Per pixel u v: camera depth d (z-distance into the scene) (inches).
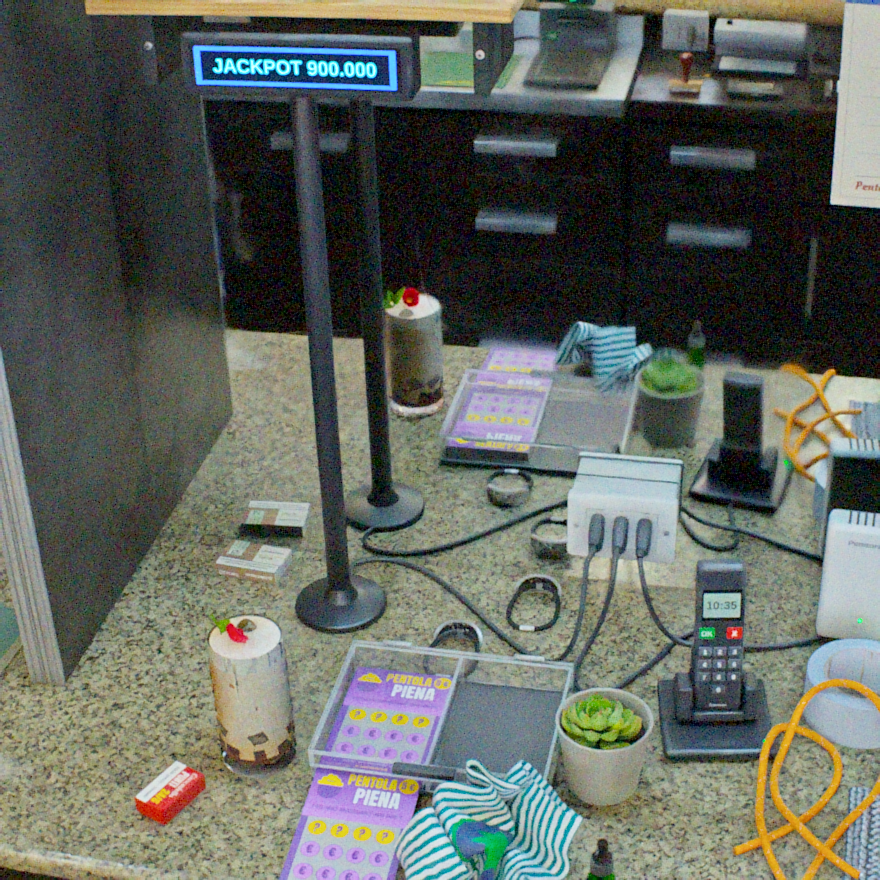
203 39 57.69
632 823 58.88
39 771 62.04
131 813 59.99
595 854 54.07
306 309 63.13
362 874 56.84
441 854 54.88
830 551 64.62
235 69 57.99
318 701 65.37
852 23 45.90
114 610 70.94
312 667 67.25
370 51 56.60
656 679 65.90
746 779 60.63
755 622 68.88
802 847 57.42
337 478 66.96
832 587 65.42
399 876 56.98
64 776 61.78
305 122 58.93
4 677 67.05
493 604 70.61
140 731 64.00
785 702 64.34
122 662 67.80
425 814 55.53
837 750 61.77
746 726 62.40
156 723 64.41
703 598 61.26
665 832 58.41
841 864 56.05
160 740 63.52
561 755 62.20
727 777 60.77
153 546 75.11
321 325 63.24
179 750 63.00
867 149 47.73
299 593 71.20
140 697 65.81
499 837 55.67
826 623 66.39
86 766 62.27
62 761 62.53
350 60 56.91
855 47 46.25
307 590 71.18
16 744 63.41
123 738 63.66
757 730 62.17
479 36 57.56
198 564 73.78
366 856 57.46
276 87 58.06
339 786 60.08
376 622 69.76
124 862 57.79
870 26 45.82
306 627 69.58
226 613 70.57
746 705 62.11
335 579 69.47
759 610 69.59
